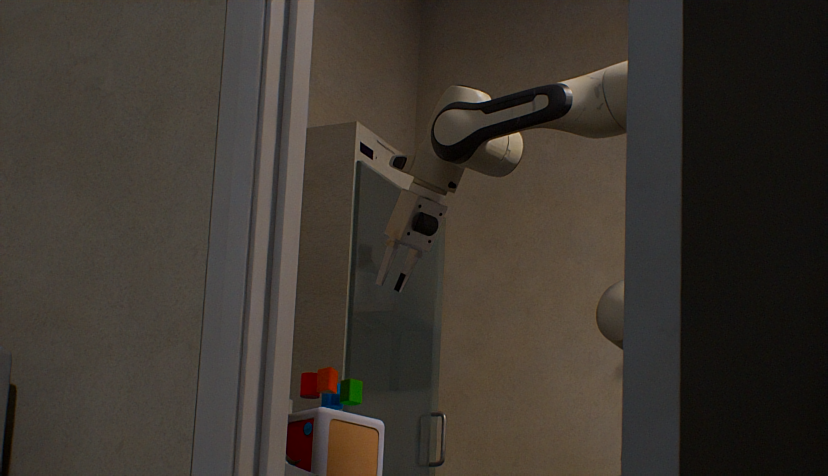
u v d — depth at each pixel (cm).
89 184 258.6
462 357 479.0
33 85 267.2
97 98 261.9
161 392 245.0
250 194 248.1
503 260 481.3
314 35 459.2
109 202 256.4
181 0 260.3
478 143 339.7
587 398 462.2
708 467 137.7
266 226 249.7
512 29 497.8
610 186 474.4
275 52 255.5
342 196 390.5
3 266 261.0
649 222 137.4
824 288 173.6
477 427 472.2
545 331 471.4
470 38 502.3
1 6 273.5
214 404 241.2
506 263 480.7
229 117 251.8
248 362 243.0
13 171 264.6
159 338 247.3
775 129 162.2
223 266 246.1
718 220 144.8
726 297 145.2
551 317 471.7
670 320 134.9
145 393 246.0
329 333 383.4
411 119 500.6
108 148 258.8
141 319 249.2
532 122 335.2
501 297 478.8
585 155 479.5
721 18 149.8
